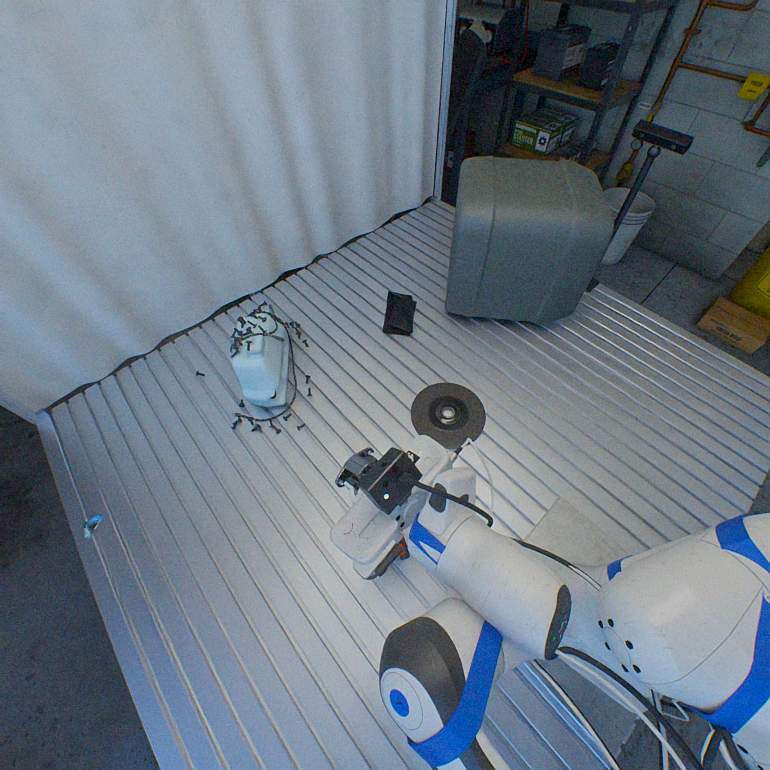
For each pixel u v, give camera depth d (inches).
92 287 31.88
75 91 23.90
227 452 32.80
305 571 26.61
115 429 33.93
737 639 10.89
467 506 15.65
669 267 89.88
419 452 20.68
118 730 42.36
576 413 33.63
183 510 29.39
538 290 34.90
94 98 24.92
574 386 35.37
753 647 10.79
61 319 31.85
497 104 100.33
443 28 39.98
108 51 23.87
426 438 21.14
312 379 36.70
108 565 27.47
